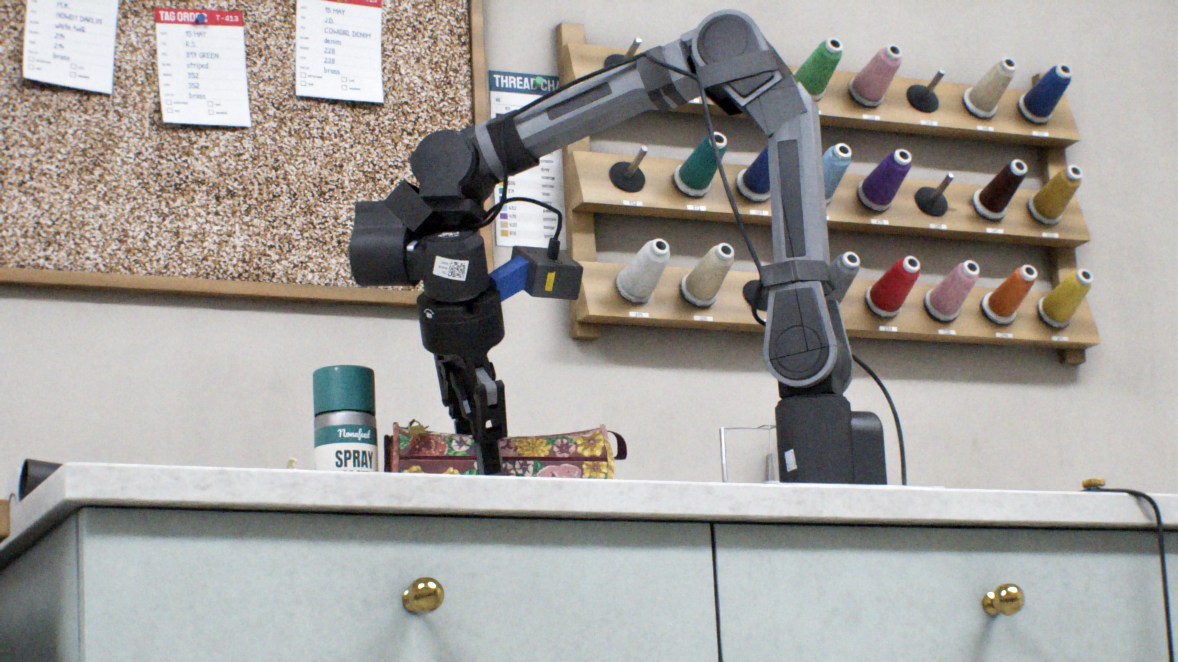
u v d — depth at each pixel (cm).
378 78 282.3
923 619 211.2
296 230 274.9
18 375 260.6
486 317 236.7
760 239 298.1
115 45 271.7
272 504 190.4
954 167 311.0
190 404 267.0
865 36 310.4
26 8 268.7
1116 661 217.6
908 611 210.8
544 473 243.3
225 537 189.9
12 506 246.9
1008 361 307.6
